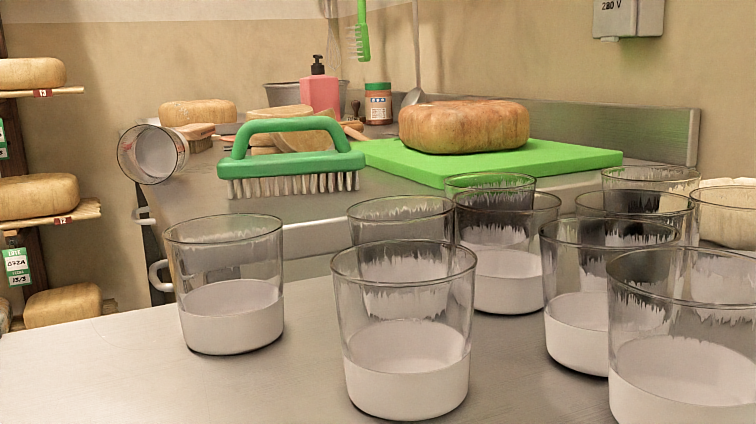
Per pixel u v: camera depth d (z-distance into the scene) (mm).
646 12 897
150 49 1860
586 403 379
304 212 721
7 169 1737
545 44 1154
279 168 800
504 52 1269
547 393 392
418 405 363
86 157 1850
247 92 1995
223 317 452
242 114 1824
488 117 937
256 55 1984
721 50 838
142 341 495
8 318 1674
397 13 1673
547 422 362
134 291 1981
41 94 1511
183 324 470
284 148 1082
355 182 828
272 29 1987
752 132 814
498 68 1295
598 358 400
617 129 991
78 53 1789
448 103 1062
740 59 815
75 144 1832
